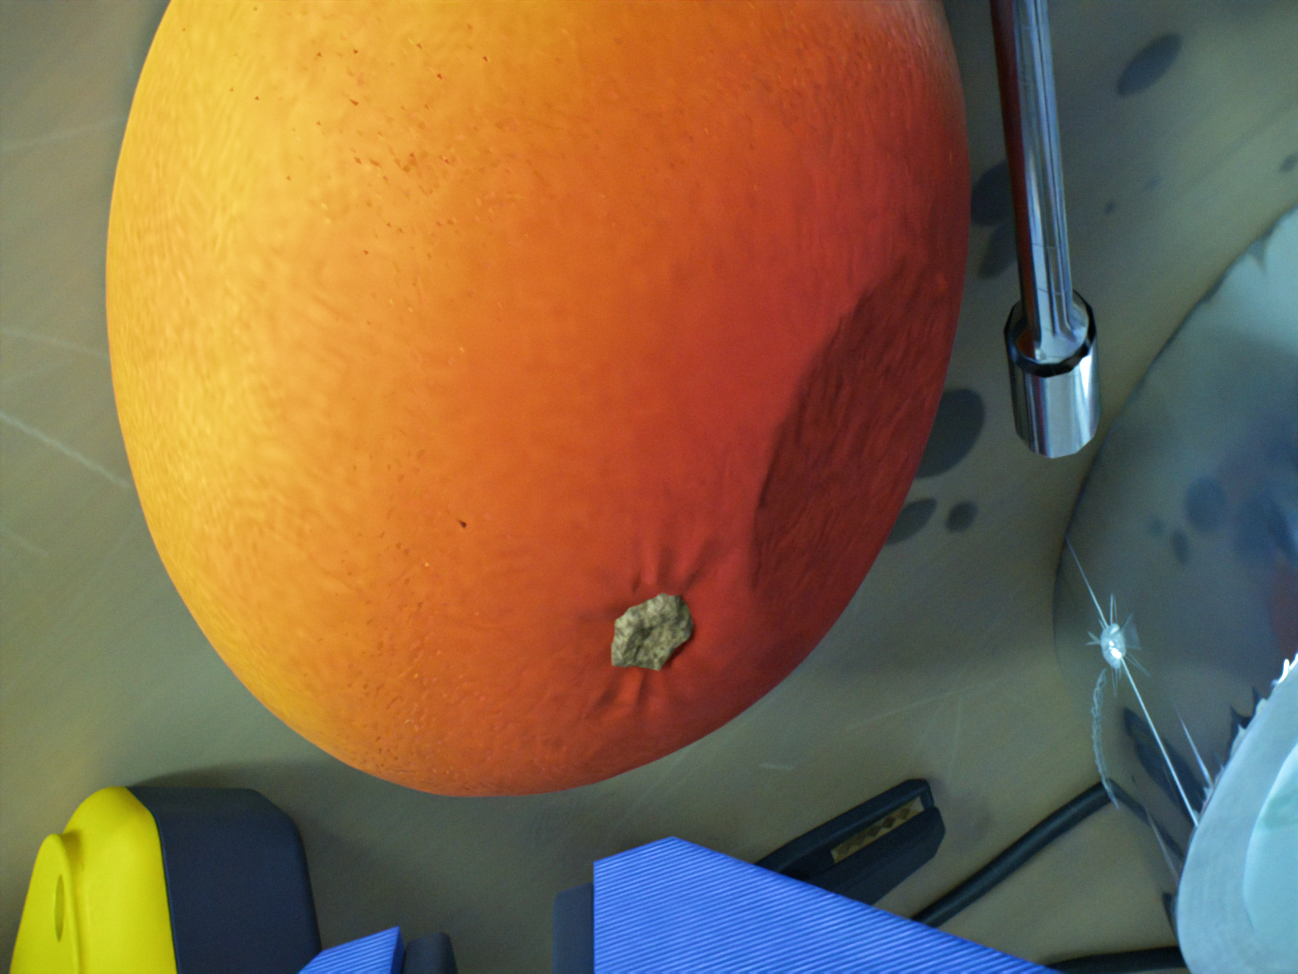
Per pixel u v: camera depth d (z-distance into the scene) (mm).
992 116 260
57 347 232
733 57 192
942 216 213
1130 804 319
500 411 190
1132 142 272
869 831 352
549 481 194
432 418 191
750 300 195
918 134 208
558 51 187
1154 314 296
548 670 207
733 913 70
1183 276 293
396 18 187
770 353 197
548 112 186
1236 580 284
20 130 212
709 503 200
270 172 191
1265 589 279
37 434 239
